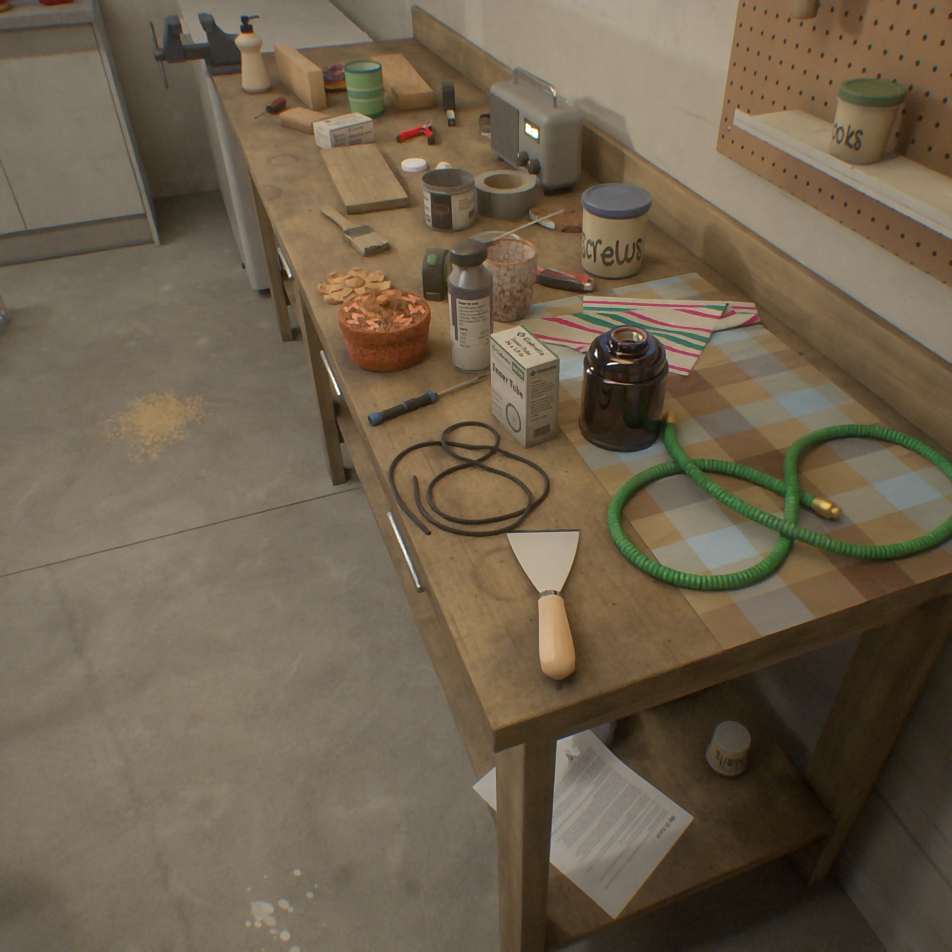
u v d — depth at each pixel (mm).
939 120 898
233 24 2965
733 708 1500
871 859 1377
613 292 1307
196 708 1774
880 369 1065
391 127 1944
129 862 1522
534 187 1531
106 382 2743
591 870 1279
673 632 788
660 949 1401
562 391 1097
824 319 1141
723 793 1375
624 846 1307
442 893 1474
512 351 960
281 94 2157
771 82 1132
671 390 1097
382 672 1841
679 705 1506
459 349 1115
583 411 1002
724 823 1335
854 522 900
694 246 1401
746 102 1190
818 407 1064
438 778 1644
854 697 1211
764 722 1603
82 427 2553
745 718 1484
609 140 1596
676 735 1459
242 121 1988
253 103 2098
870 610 829
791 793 1374
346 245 1451
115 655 1883
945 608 1005
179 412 2609
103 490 2324
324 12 3106
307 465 2401
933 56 887
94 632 1935
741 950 1399
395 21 2853
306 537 2172
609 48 1557
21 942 1418
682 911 1447
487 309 1083
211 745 1705
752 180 1255
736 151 1237
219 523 2217
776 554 844
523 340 979
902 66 926
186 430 2536
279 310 2857
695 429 1031
